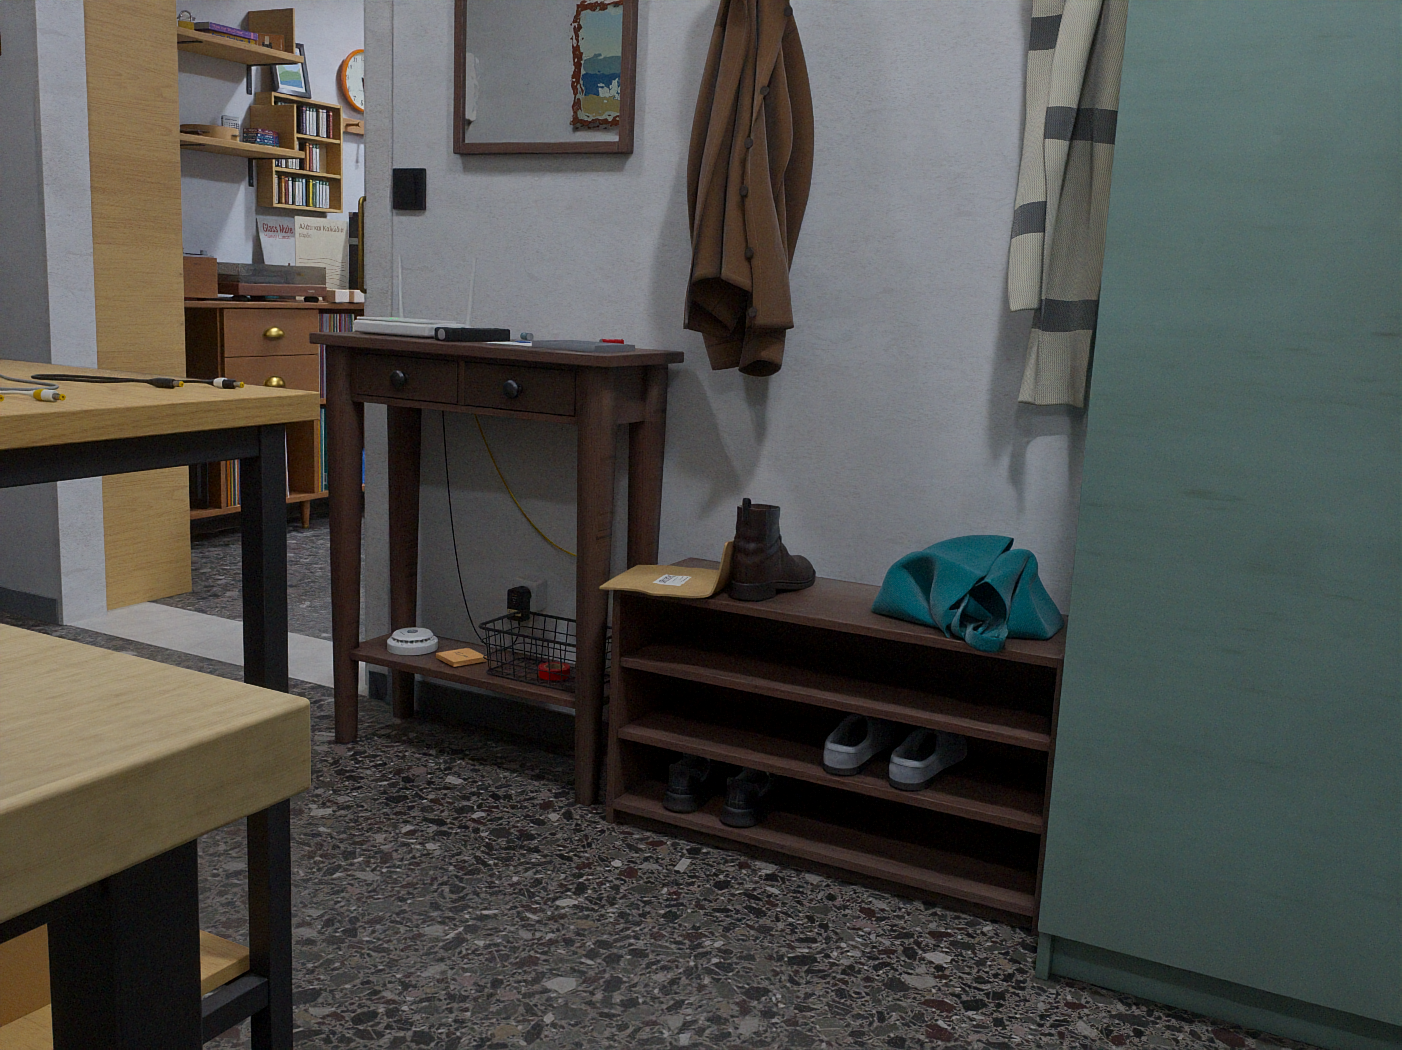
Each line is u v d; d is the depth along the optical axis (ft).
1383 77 5.041
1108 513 5.754
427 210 9.072
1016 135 7.150
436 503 9.397
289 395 3.978
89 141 11.300
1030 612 6.718
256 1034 4.310
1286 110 5.211
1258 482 5.451
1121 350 5.633
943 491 7.624
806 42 7.632
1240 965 5.761
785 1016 5.845
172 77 11.966
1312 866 5.563
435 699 9.608
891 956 6.418
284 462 4.015
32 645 1.300
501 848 7.428
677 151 8.117
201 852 7.205
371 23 9.024
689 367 8.289
